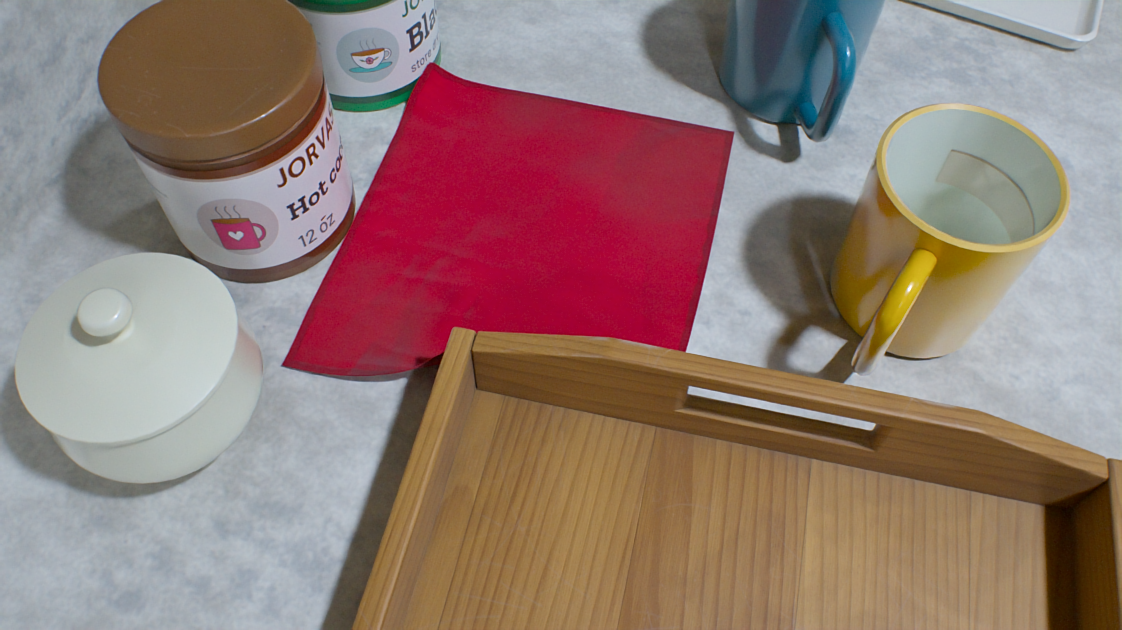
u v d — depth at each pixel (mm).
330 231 480
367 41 502
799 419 415
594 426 433
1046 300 485
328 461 431
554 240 497
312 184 447
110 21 518
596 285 482
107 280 394
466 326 468
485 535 405
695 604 391
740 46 518
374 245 494
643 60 572
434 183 517
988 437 378
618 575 397
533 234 499
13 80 457
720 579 396
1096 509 391
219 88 404
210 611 394
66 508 416
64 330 378
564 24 588
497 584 394
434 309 473
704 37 584
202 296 392
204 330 383
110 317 359
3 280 476
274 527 414
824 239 503
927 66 574
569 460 424
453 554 400
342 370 450
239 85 406
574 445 428
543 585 394
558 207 508
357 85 526
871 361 414
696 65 571
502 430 431
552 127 540
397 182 517
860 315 457
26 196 484
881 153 409
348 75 520
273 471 428
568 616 387
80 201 508
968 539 407
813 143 539
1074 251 502
